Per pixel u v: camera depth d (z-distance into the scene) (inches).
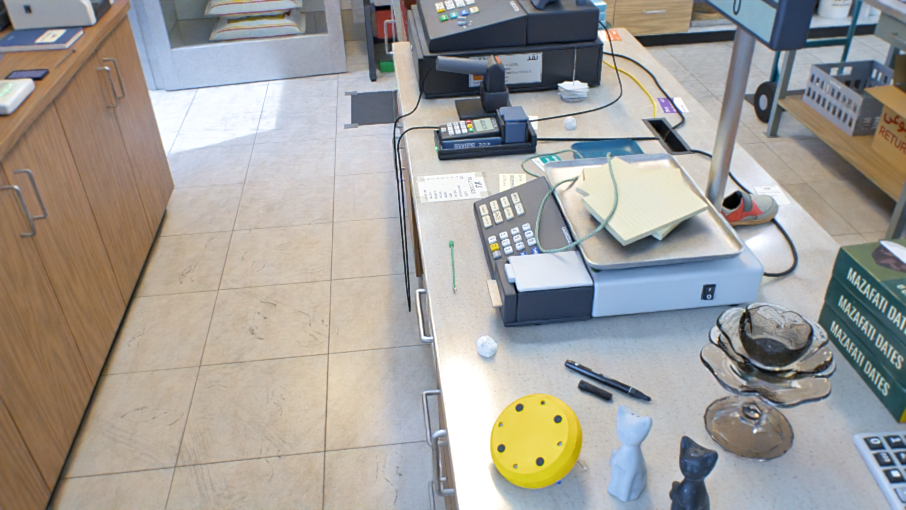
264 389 88.55
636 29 177.47
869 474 32.65
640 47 78.78
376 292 103.69
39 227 74.58
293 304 102.01
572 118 62.23
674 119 63.65
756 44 182.21
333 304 101.74
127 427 84.18
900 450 32.94
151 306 102.60
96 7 97.36
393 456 79.60
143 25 161.11
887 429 34.72
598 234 42.82
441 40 66.31
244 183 131.39
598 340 40.48
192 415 85.42
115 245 94.58
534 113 65.55
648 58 75.99
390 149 140.55
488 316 42.46
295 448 80.91
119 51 102.32
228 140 145.94
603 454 34.01
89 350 83.94
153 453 80.93
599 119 64.11
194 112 157.98
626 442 30.30
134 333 97.92
